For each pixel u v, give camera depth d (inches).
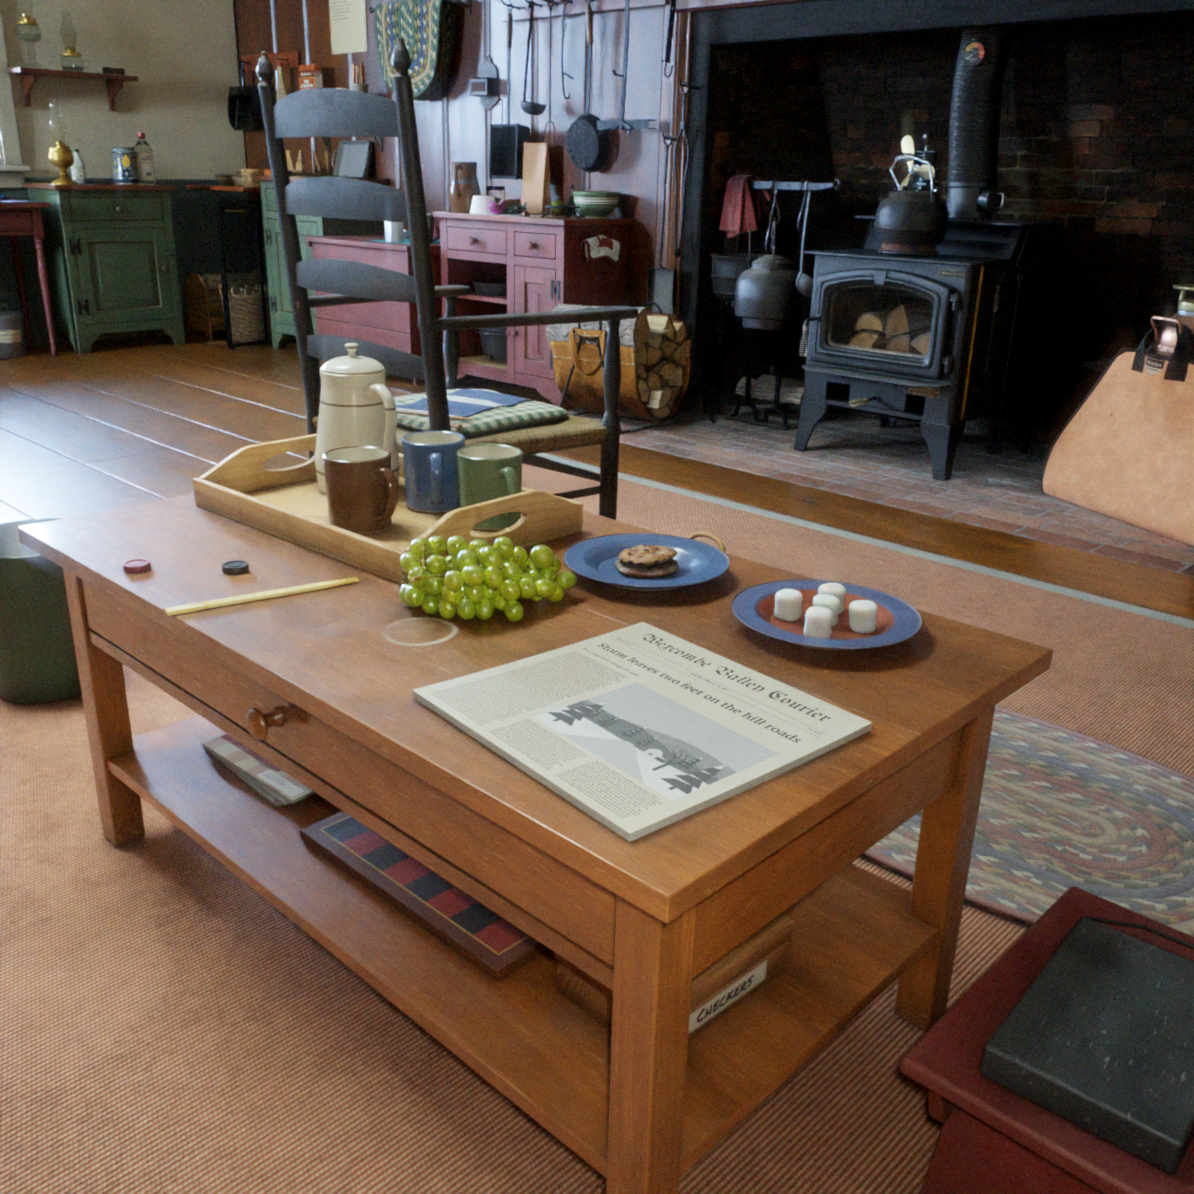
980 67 144.74
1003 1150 36.99
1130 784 70.52
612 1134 35.52
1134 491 124.95
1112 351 156.40
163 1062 47.43
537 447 88.16
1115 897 59.28
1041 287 149.52
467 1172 42.56
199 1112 44.97
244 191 228.54
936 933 48.02
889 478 144.21
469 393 98.21
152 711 77.77
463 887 38.49
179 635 46.20
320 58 226.09
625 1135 35.05
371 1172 42.47
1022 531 123.56
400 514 59.57
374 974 44.69
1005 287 141.96
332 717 38.92
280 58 230.87
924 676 42.17
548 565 48.18
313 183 81.38
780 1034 42.05
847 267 145.99
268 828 54.35
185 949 54.28
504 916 37.15
